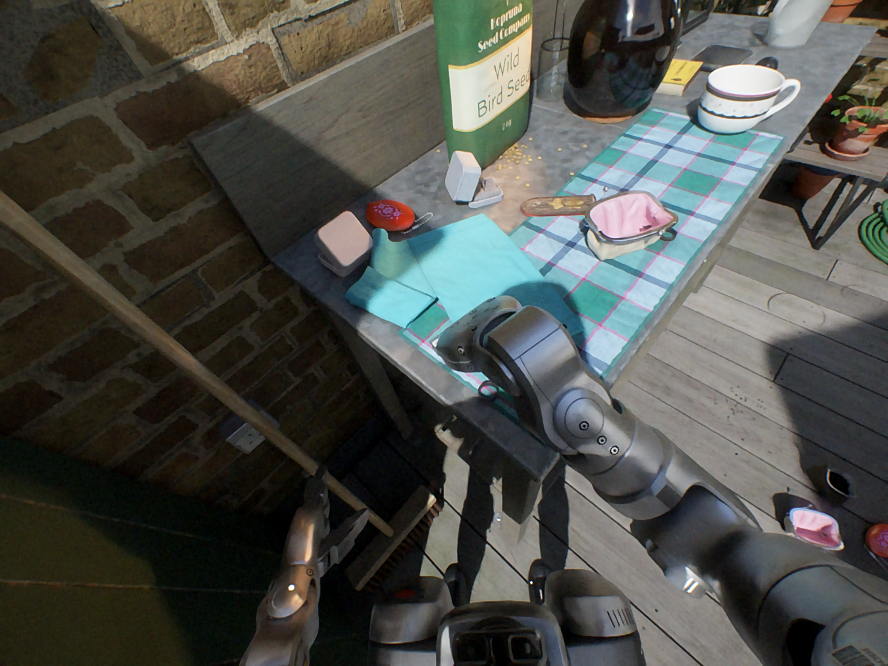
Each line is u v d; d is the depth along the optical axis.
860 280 1.463
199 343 0.656
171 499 0.728
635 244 0.507
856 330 1.343
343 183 0.664
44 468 0.515
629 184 0.630
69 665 0.348
